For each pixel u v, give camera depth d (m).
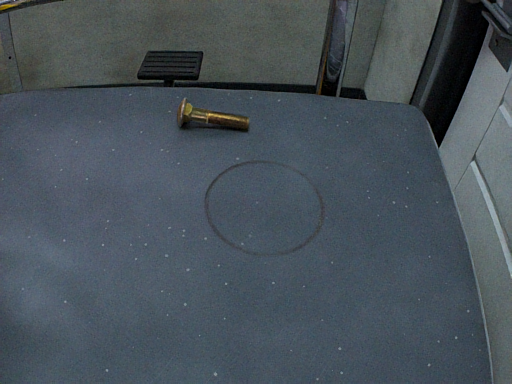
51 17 0.865
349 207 0.317
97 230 0.287
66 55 0.963
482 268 0.494
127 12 0.895
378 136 0.366
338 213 0.313
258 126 0.360
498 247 0.460
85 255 0.274
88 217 0.293
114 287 0.263
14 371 0.218
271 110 0.374
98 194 0.305
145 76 0.679
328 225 0.306
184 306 0.261
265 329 0.256
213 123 0.348
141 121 0.353
